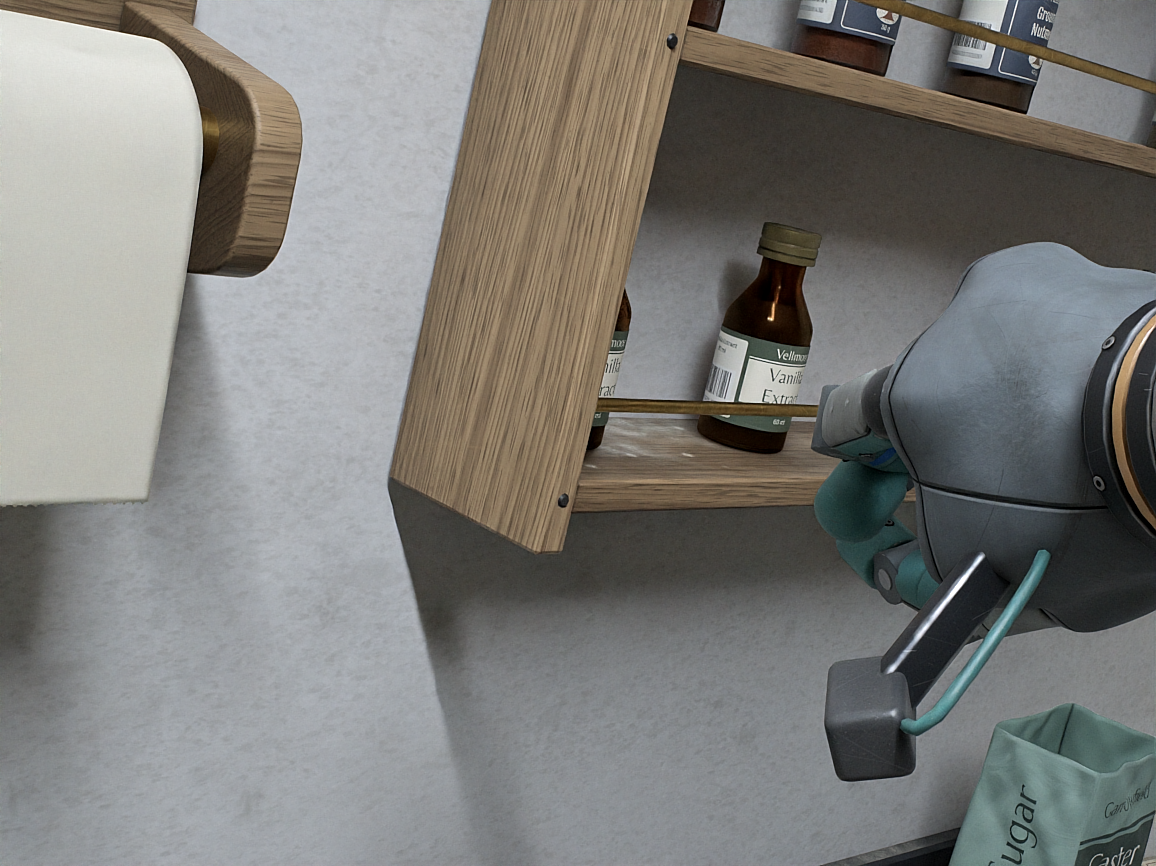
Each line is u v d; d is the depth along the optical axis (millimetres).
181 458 680
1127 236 1129
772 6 833
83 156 487
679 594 921
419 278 735
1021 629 466
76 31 504
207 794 740
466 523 797
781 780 1042
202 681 720
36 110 477
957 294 425
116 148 494
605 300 672
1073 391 384
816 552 995
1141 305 392
